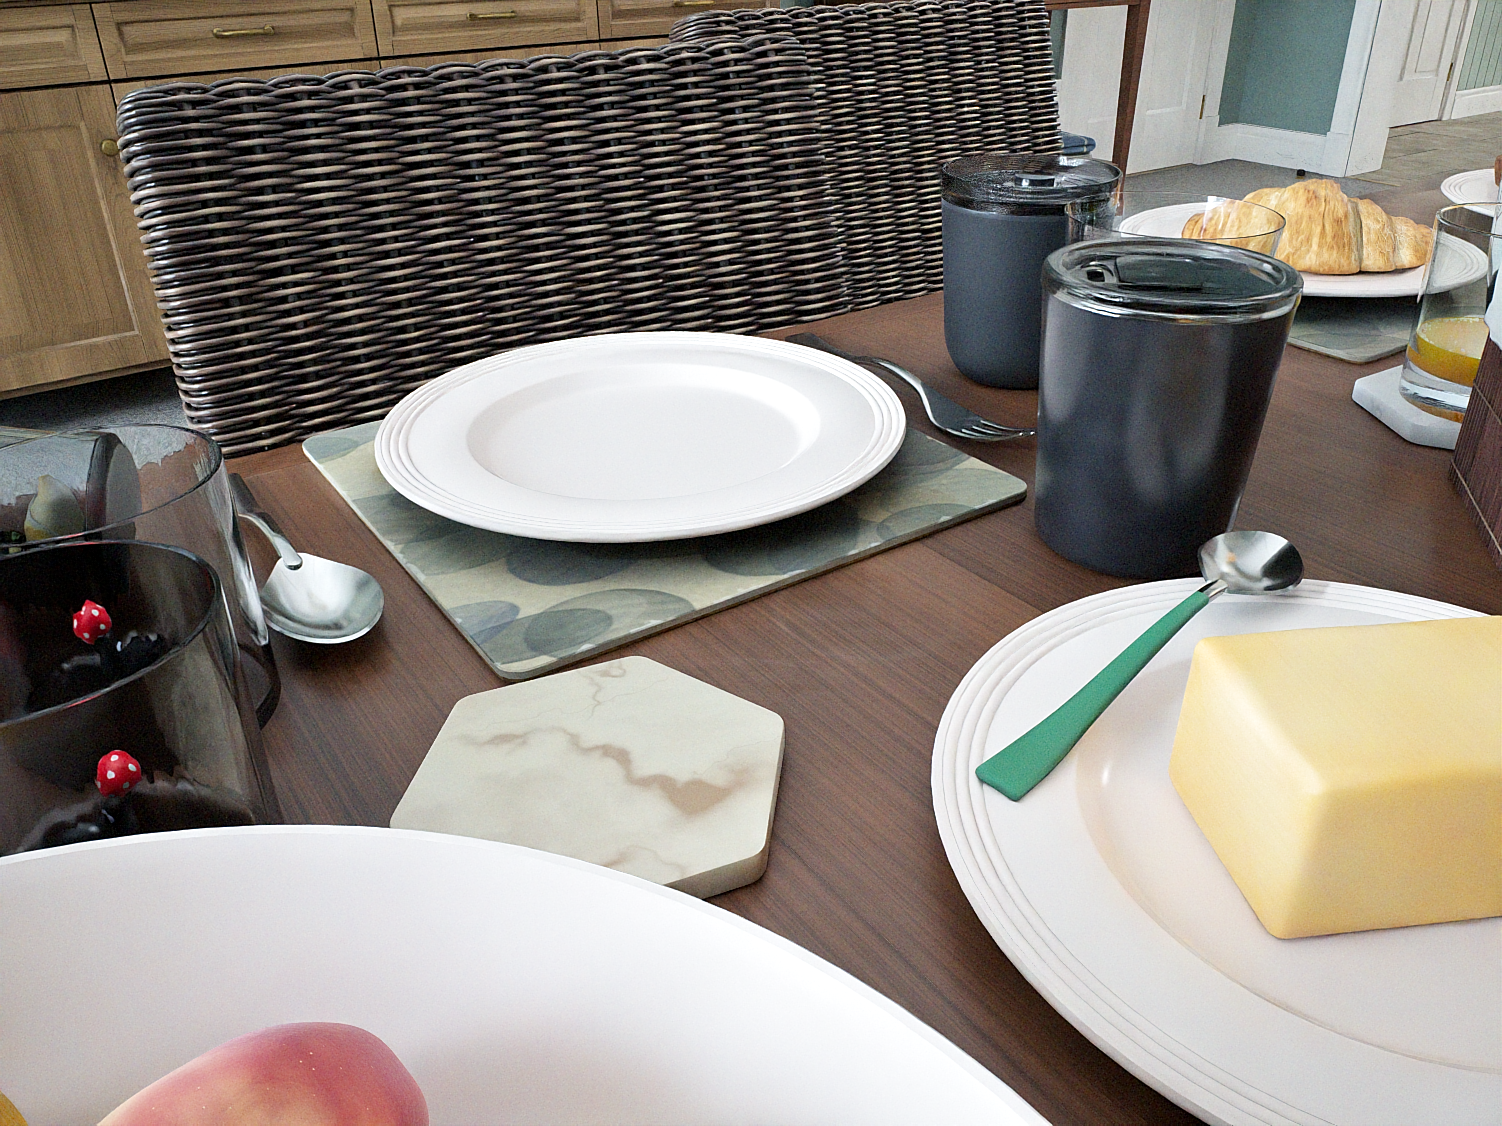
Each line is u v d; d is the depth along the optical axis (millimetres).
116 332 2454
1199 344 376
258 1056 168
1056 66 4400
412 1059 218
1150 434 395
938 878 299
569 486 481
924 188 1069
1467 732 261
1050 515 439
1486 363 474
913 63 1036
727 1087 198
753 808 308
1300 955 267
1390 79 4755
